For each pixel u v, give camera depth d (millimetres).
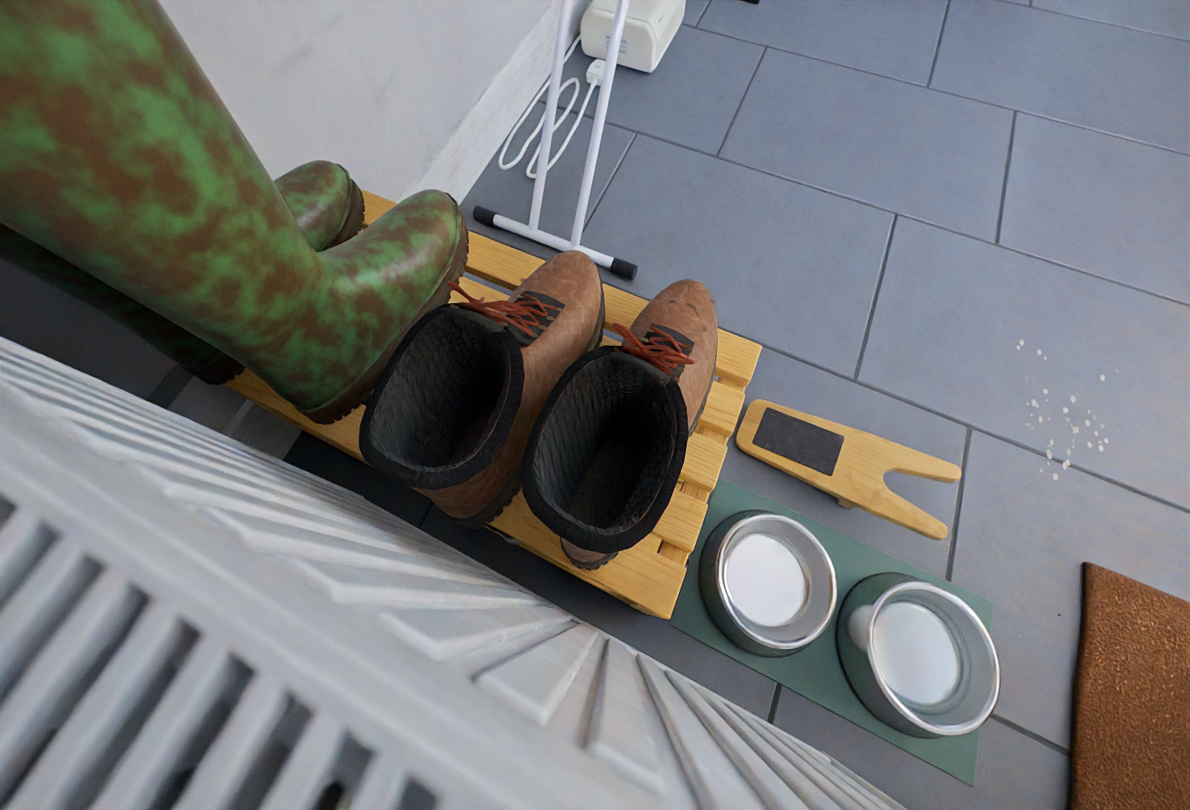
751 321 850
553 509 260
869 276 878
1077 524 698
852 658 615
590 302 448
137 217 238
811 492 729
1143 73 1060
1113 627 636
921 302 852
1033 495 716
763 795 156
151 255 254
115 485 104
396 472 271
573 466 350
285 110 596
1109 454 736
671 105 1074
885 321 840
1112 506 706
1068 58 1087
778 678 633
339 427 471
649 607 399
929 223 923
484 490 378
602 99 779
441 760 61
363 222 574
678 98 1082
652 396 327
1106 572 662
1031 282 860
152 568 71
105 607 69
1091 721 597
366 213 579
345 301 409
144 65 216
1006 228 909
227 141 265
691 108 1068
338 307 405
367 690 68
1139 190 933
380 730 62
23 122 190
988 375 794
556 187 990
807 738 609
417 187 846
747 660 643
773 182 974
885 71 1092
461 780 60
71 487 84
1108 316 828
